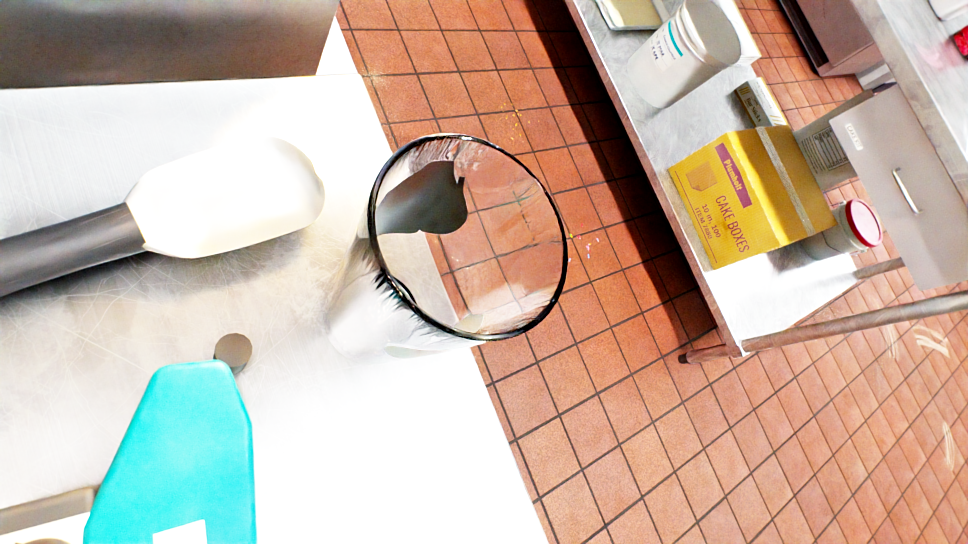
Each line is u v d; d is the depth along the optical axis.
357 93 0.374
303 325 0.304
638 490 1.484
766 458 1.783
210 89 0.322
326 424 0.293
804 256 1.858
